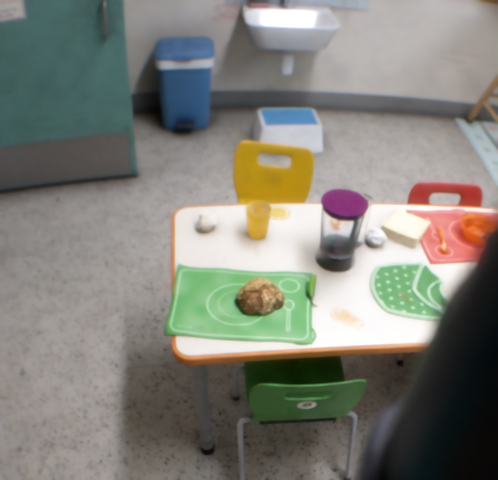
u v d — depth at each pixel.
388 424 0.126
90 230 2.207
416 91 3.015
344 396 1.393
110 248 2.164
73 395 1.786
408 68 2.880
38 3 1.634
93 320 1.959
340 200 1.403
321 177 2.614
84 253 2.131
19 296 1.970
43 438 1.688
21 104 1.959
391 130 2.972
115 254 2.150
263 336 1.375
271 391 1.309
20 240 2.127
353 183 2.624
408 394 0.101
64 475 1.637
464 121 3.179
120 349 1.910
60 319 1.940
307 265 1.533
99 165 2.323
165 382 1.867
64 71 1.905
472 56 2.861
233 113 2.851
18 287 1.993
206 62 2.393
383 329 1.449
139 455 1.714
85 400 1.783
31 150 2.150
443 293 1.557
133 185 2.401
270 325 1.396
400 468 0.107
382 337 1.434
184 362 1.321
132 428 1.758
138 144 2.586
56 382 1.801
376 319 1.464
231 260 1.502
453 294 0.081
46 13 1.679
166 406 1.820
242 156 1.835
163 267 2.145
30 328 1.900
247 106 2.901
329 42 2.672
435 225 1.718
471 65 2.911
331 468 1.796
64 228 2.195
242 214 1.613
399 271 1.572
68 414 1.746
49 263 2.078
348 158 2.742
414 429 0.098
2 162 2.147
